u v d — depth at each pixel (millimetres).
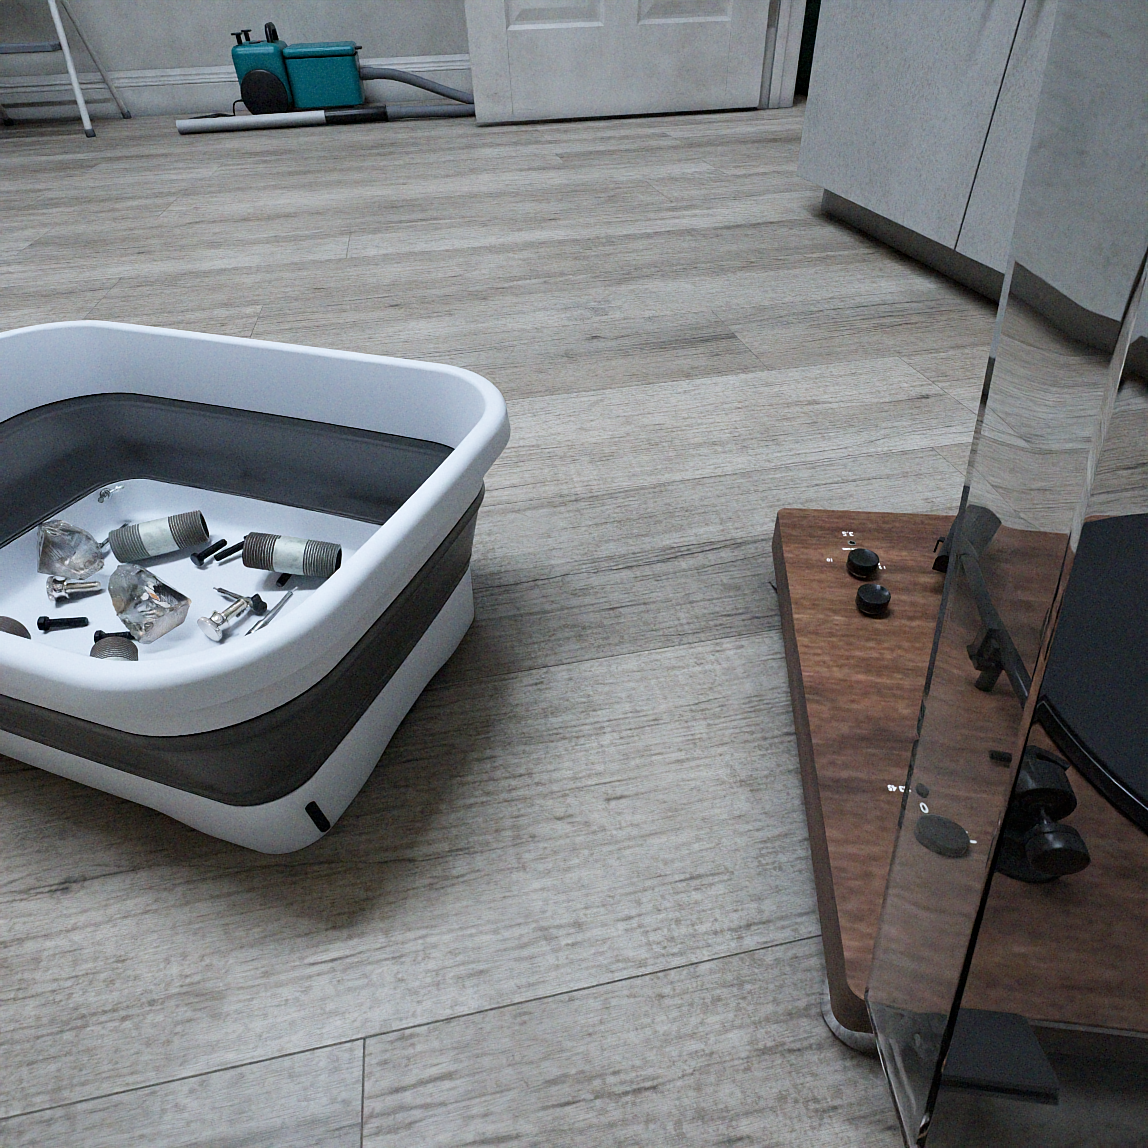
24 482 535
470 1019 323
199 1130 294
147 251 1296
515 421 758
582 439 725
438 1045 316
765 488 647
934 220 991
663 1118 293
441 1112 297
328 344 936
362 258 1225
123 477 592
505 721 452
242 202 1572
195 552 573
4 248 1339
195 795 361
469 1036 318
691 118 2297
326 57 2448
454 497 360
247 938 353
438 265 1183
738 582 549
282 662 275
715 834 389
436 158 1899
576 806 404
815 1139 286
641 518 617
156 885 376
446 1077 306
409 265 1187
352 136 2214
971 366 830
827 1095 298
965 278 1033
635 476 669
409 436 492
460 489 365
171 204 1576
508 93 2236
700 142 1969
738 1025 318
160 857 388
